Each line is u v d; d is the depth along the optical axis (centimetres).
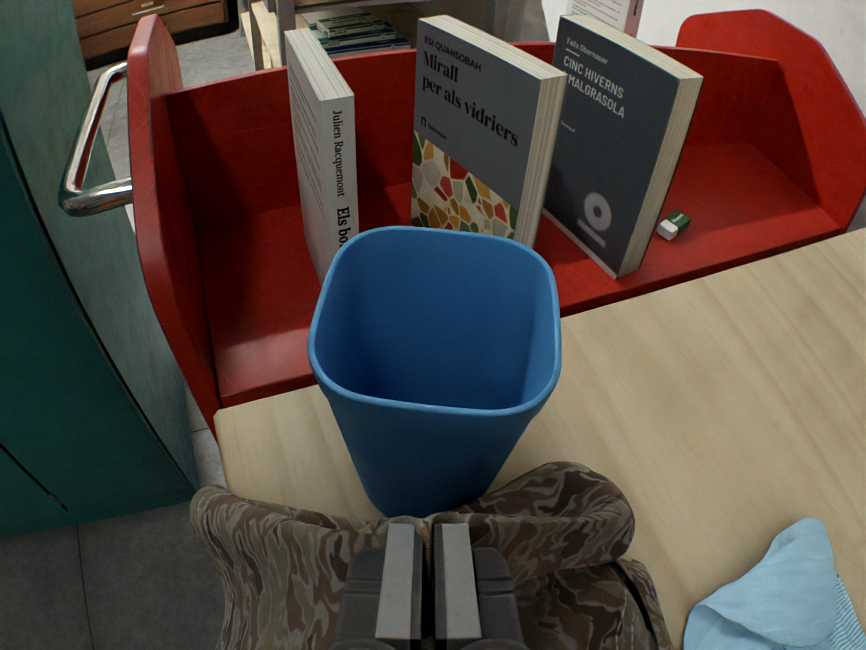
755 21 57.5
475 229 41.0
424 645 10.0
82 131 34.8
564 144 44.8
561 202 48.3
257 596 16.0
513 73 30.2
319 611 12.3
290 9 109.6
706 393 25.3
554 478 18.3
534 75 29.1
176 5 269.4
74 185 30.3
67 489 89.9
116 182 29.9
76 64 71.7
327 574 12.4
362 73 43.1
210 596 96.9
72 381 71.7
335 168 29.1
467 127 36.4
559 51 40.4
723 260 48.7
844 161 52.0
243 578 17.2
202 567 100.9
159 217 28.1
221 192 46.4
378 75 43.7
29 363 65.8
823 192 56.9
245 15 280.5
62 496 91.0
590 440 23.5
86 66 274.2
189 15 278.1
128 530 104.0
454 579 8.6
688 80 32.1
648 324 28.2
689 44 71.5
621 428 23.9
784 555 17.4
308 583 13.0
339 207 31.1
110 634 87.4
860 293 31.2
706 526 20.6
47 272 57.5
